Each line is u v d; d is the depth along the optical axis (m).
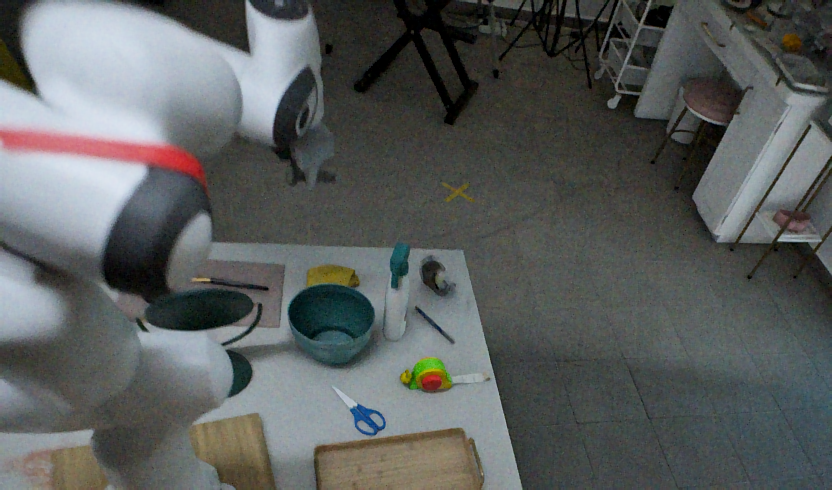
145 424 0.747
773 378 2.645
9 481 0.992
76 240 0.447
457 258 1.533
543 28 4.151
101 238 0.448
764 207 3.029
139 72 0.472
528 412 2.255
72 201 0.437
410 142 3.126
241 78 0.755
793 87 2.585
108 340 0.552
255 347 1.242
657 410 2.396
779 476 2.326
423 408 1.238
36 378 0.526
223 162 2.727
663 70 3.573
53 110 0.460
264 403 1.169
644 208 3.222
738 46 2.846
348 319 1.292
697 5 3.157
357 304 1.267
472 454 1.197
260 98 0.761
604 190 3.244
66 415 0.652
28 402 0.640
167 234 0.460
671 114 3.816
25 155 0.430
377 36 3.706
